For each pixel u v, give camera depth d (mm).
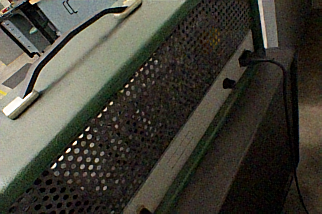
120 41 267
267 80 448
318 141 895
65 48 368
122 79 219
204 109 372
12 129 234
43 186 194
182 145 348
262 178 511
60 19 2447
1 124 260
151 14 284
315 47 1244
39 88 286
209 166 376
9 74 4500
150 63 253
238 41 392
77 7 2048
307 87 1090
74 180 215
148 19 276
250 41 442
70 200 217
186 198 356
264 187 541
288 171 744
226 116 402
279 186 678
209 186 352
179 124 344
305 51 1258
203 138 385
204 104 368
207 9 308
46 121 209
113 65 227
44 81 297
